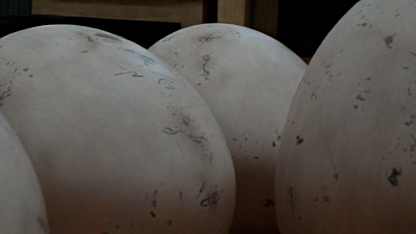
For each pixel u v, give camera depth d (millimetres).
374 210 382
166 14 2420
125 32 2893
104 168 378
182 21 2392
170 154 383
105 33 454
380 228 380
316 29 2659
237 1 2182
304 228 411
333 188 396
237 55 539
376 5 422
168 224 376
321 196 401
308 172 409
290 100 512
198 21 2375
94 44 431
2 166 258
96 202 376
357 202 387
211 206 385
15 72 420
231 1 2188
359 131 392
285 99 511
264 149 496
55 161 385
